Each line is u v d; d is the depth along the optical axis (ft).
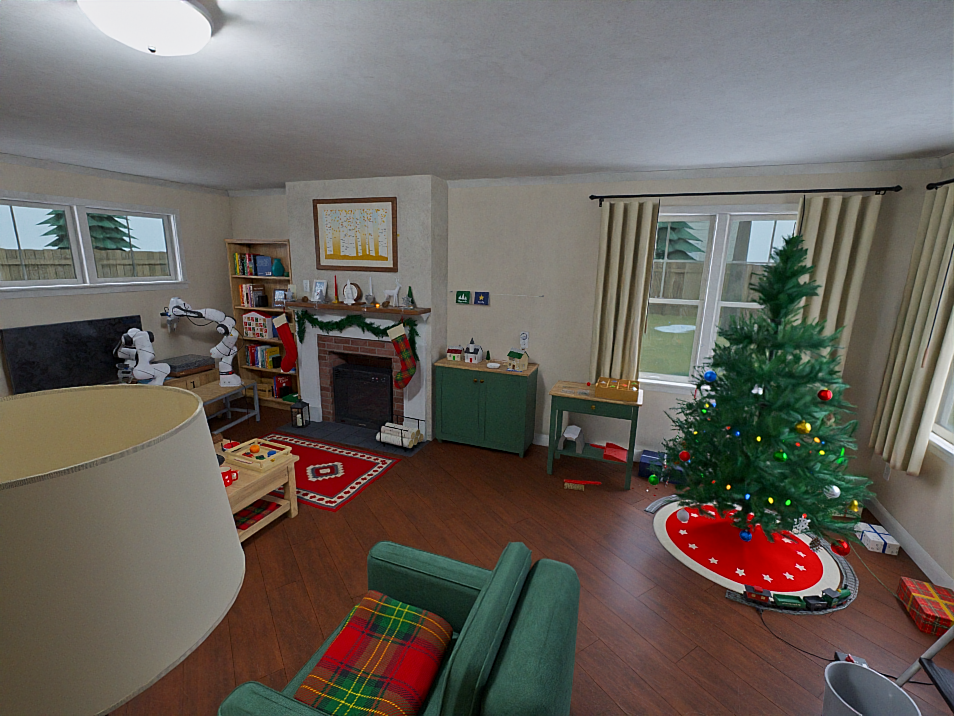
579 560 8.631
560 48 4.805
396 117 7.314
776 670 6.382
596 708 5.786
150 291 14.333
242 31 4.583
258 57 5.184
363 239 13.484
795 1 3.857
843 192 10.007
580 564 8.518
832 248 10.132
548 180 12.217
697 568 8.447
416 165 11.126
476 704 3.260
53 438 2.186
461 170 11.641
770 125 7.317
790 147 8.663
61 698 1.393
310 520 9.743
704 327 11.616
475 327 14.000
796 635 6.992
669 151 9.178
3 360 11.190
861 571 8.489
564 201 12.249
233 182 14.427
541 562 4.514
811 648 6.760
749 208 10.671
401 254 13.158
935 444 8.453
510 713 3.052
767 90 5.846
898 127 7.279
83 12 4.281
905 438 8.742
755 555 8.601
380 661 4.600
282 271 15.760
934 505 8.474
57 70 5.685
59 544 1.367
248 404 17.129
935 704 5.934
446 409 13.564
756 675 6.298
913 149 8.618
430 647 4.725
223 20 4.374
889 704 5.246
